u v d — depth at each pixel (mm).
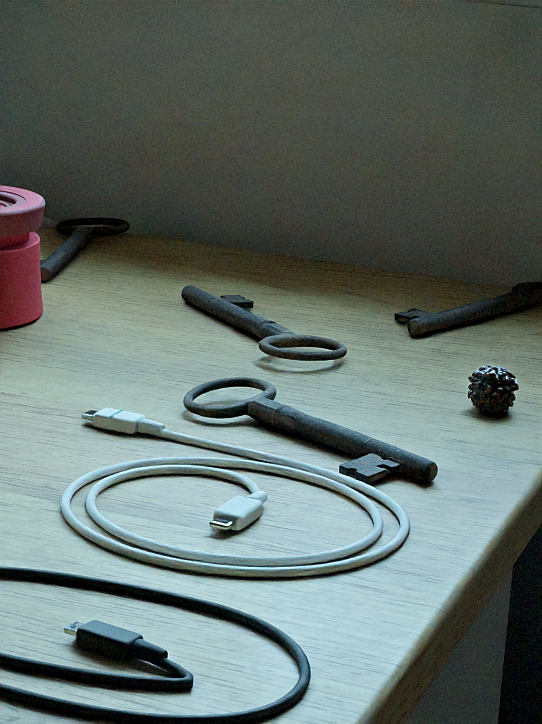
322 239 1154
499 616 1176
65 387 862
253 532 706
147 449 787
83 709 559
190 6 1145
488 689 1192
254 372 899
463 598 671
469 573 681
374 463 770
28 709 563
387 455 775
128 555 676
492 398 851
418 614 643
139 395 856
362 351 942
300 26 1124
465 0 1041
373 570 677
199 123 1163
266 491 748
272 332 936
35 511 714
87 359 905
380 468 765
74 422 816
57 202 1212
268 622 630
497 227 1112
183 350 928
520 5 1031
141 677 579
